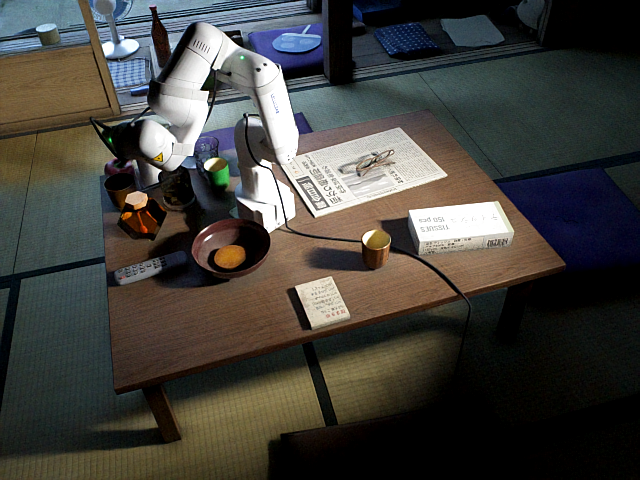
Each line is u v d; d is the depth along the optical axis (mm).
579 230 1858
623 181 2104
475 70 2744
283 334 1249
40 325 1715
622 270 1736
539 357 1572
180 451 1413
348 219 1512
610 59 2775
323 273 1376
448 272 1364
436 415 1407
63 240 1982
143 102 2645
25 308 1765
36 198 2155
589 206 1928
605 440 1395
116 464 1395
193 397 1521
